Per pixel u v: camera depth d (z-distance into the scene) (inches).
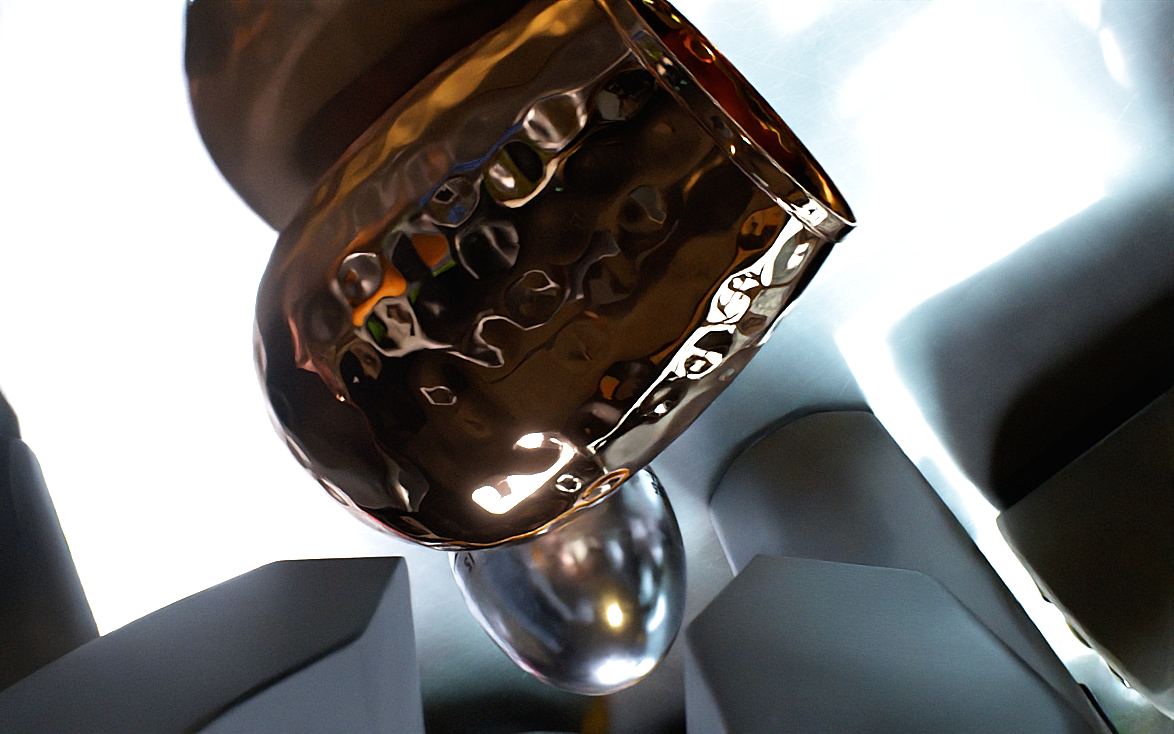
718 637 4.90
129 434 16.39
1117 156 18.84
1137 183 19.33
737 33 15.53
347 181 13.24
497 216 12.38
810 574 5.59
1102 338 21.37
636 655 16.88
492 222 12.39
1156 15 17.41
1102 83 17.86
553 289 12.38
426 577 19.80
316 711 4.88
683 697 24.07
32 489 15.09
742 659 4.71
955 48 16.69
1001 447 22.35
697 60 14.90
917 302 19.43
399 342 12.65
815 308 18.83
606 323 12.47
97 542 17.32
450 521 13.35
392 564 5.84
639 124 12.22
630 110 12.25
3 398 15.48
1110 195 19.30
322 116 14.51
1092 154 18.65
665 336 12.66
